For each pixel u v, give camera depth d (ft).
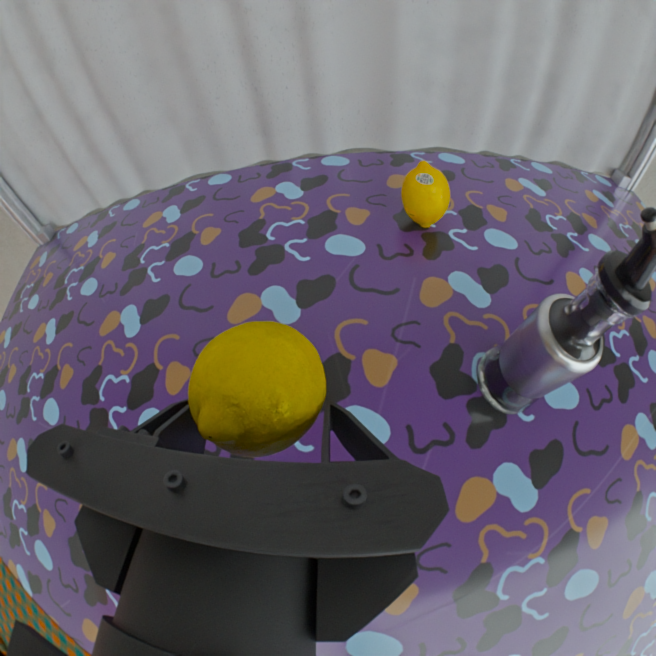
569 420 0.725
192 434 0.360
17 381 0.981
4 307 2.825
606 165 1.404
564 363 0.476
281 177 1.481
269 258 1.170
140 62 0.887
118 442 0.182
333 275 1.095
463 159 1.480
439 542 0.616
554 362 0.496
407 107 1.289
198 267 1.192
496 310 0.959
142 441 0.200
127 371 0.965
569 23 0.594
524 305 0.957
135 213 1.526
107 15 0.552
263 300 1.067
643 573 0.327
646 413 0.654
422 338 0.934
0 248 1.847
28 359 1.048
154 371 0.956
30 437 0.819
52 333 1.115
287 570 0.171
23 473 0.722
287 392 0.316
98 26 0.577
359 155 1.540
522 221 1.184
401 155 1.516
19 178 1.175
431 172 0.969
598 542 0.483
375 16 0.846
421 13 0.798
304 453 0.787
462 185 1.339
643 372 0.736
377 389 0.865
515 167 1.439
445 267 1.072
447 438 0.767
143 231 1.403
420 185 0.983
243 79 1.126
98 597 0.489
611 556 0.434
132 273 1.237
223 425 0.284
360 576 0.180
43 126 0.949
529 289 0.990
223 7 0.739
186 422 0.348
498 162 1.465
